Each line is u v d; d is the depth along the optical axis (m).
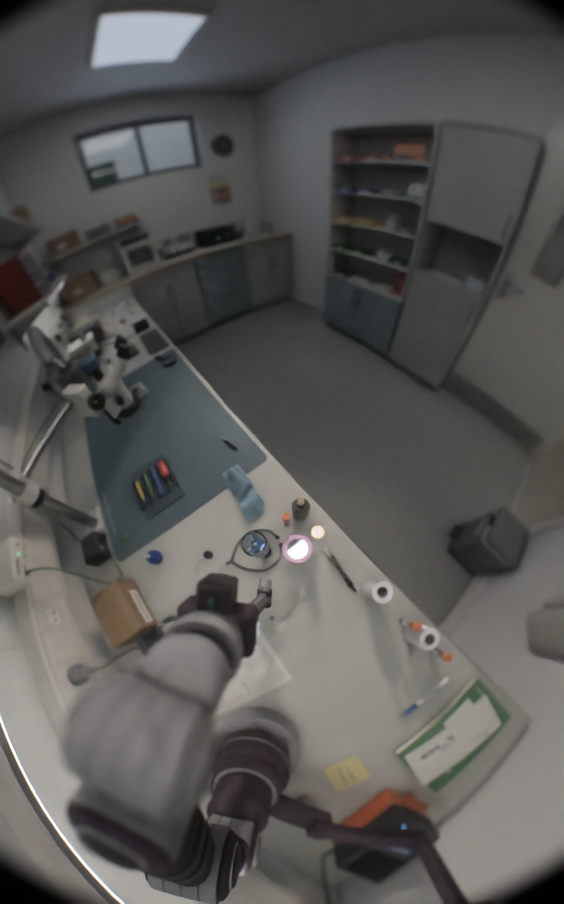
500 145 0.343
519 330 1.010
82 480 0.597
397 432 1.543
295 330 2.351
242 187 1.798
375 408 1.675
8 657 0.133
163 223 1.670
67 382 0.729
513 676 0.314
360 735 0.238
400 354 1.781
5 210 0.540
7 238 0.481
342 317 2.074
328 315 2.202
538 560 0.607
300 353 2.099
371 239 1.534
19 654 0.154
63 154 0.627
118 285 1.473
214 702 0.055
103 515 0.529
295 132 1.121
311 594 0.423
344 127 0.754
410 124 0.542
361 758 0.205
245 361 2.073
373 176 1.098
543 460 1.301
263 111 1.050
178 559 0.472
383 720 0.252
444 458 1.401
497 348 1.209
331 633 0.374
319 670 0.331
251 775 0.136
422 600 0.940
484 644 0.526
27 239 0.689
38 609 0.224
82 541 0.444
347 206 1.401
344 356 2.050
